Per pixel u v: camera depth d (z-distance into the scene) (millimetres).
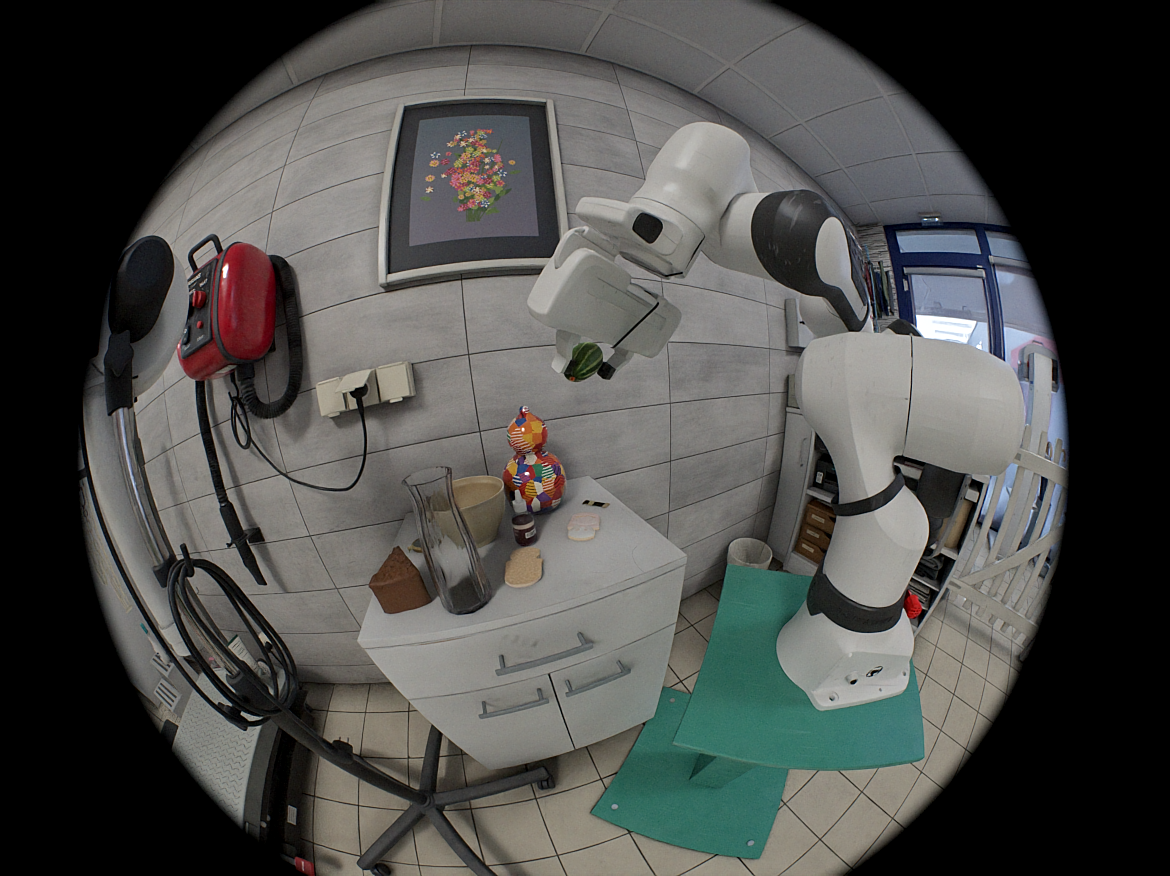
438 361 624
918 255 755
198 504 384
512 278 627
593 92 464
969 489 303
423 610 352
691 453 964
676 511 1011
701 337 859
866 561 157
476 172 491
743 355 946
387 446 629
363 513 641
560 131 510
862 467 160
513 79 373
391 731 581
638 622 440
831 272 142
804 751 122
